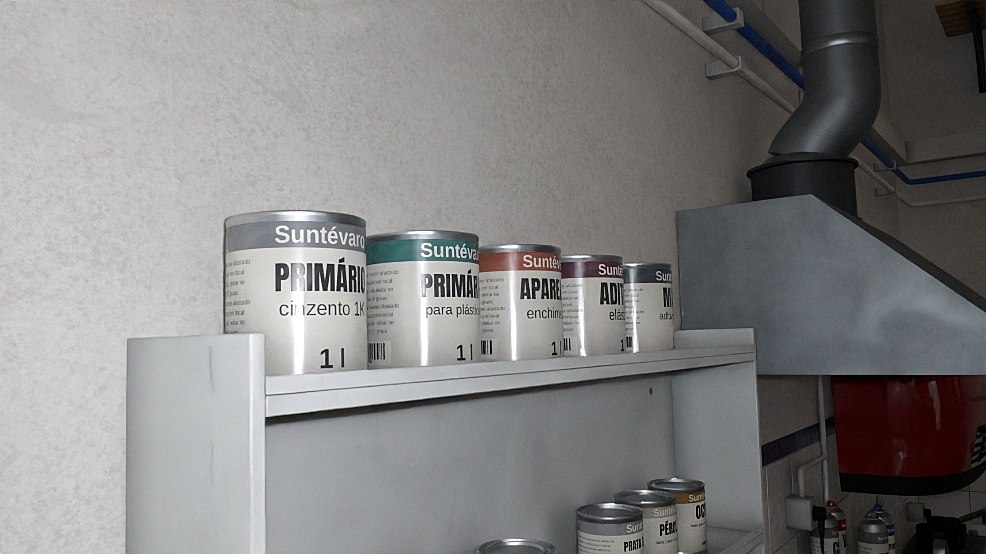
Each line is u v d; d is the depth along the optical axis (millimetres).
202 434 518
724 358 1168
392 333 688
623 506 1025
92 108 576
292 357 562
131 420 571
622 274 964
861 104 1592
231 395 501
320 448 719
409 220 851
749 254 1356
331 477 727
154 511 547
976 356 1147
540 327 810
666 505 1052
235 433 497
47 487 531
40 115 545
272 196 704
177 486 532
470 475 894
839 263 1268
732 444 1295
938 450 1991
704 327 1398
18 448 518
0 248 518
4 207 522
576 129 1167
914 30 3533
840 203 1600
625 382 1221
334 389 547
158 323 606
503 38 1026
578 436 1094
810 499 1839
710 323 1391
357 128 797
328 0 777
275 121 713
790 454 1932
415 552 811
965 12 3176
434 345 683
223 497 501
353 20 803
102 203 577
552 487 1031
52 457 535
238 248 579
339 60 783
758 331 1340
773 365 1322
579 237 1150
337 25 785
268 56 712
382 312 695
